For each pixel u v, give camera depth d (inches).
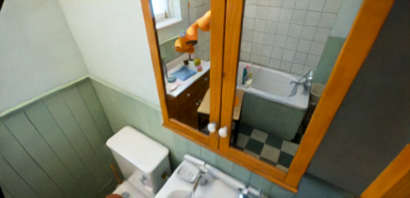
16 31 33.20
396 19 13.45
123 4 27.98
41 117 40.37
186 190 34.16
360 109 17.79
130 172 45.06
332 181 23.78
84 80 46.24
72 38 41.90
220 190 34.08
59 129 44.42
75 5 35.12
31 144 40.03
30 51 35.96
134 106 41.90
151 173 38.53
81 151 51.18
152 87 35.04
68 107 44.98
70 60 42.80
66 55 41.78
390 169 11.20
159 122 39.48
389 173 11.19
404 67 14.54
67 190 50.69
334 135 20.51
